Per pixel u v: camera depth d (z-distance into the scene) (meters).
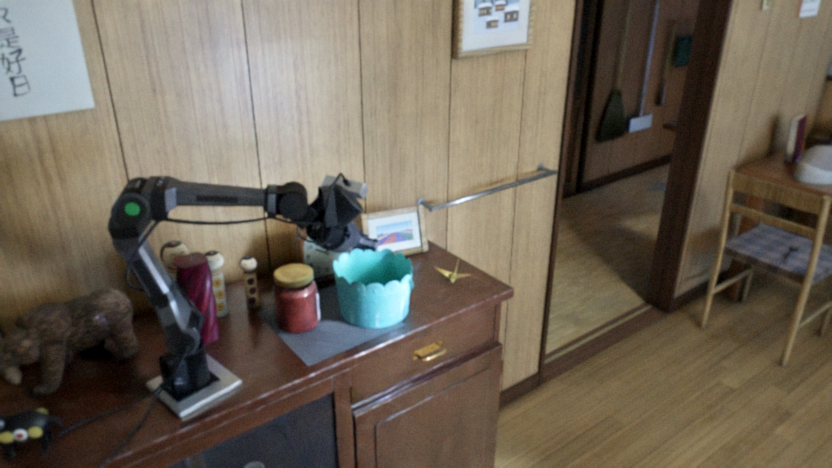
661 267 3.333
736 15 2.805
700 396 2.785
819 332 3.189
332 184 1.198
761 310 3.406
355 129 1.812
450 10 1.870
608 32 4.463
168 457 1.232
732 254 3.053
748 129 3.235
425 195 2.060
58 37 1.296
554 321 3.309
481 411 1.807
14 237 1.380
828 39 3.432
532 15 2.038
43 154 1.359
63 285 1.476
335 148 1.793
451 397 1.701
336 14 1.656
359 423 1.525
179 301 1.251
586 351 3.071
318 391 1.410
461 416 1.758
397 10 1.762
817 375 2.916
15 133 1.315
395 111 1.875
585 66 4.457
